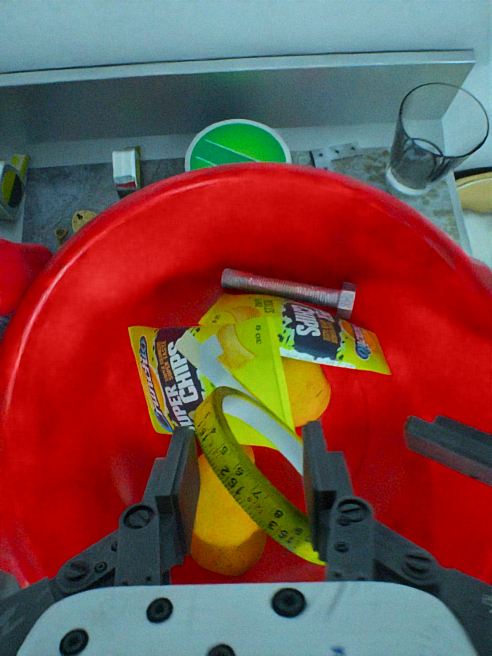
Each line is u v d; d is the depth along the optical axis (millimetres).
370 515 125
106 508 377
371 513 126
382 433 421
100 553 125
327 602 95
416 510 370
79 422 383
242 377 318
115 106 466
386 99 486
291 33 427
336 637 86
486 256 731
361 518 126
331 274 440
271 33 425
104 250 343
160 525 132
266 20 411
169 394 367
